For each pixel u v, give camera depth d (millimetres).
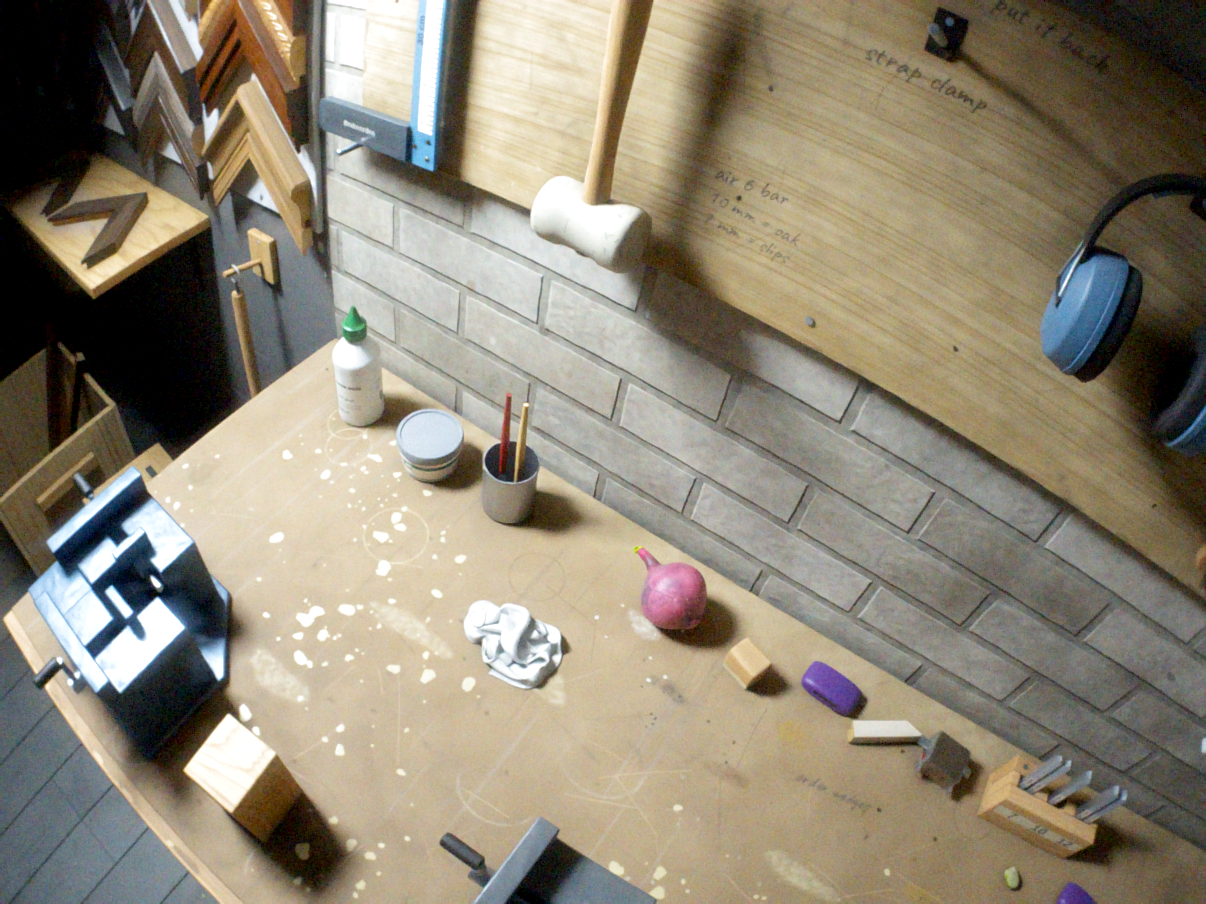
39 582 564
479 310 843
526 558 839
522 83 606
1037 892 633
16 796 1105
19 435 1380
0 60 1326
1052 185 422
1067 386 501
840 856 656
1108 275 371
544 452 932
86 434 1258
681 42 510
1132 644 604
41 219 1007
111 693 506
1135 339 444
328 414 927
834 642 832
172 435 1824
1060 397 509
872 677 807
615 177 621
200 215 1060
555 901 497
